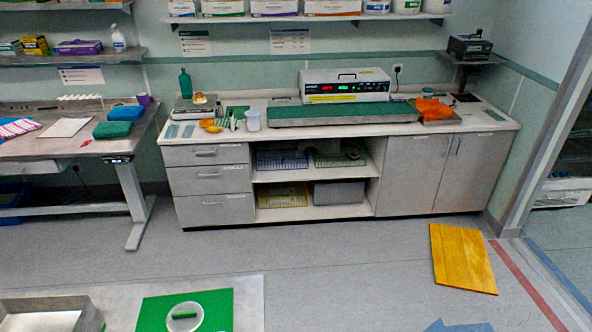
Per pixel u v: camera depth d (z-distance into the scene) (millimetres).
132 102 2620
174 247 2594
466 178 2583
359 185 2734
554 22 2066
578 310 2149
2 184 2913
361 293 2255
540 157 2264
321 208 2787
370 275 2375
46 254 2538
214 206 2519
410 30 2581
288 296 2237
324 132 2261
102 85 2604
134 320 1148
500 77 2558
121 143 2103
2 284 2318
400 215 2732
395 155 2412
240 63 2605
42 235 2701
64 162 2128
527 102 2308
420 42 2637
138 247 2594
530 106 2284
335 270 2412
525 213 2540
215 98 2567
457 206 2733
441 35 2621
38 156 2001
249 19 2199
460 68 2780
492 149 2457
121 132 2158
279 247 2592
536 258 2499
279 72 2669
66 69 2514
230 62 2594
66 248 2587
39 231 2738
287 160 2705
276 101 2463
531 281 2332
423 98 2646
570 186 2728
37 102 2557
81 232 2728
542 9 2149
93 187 3092
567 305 2176
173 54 2526
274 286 2301
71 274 2386
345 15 2261
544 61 2153
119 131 2155
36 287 2298
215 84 2676
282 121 2267
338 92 2416
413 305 2180
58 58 2223
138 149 2926
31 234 2711
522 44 2327
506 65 2479
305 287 2294
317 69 2572
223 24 2444
